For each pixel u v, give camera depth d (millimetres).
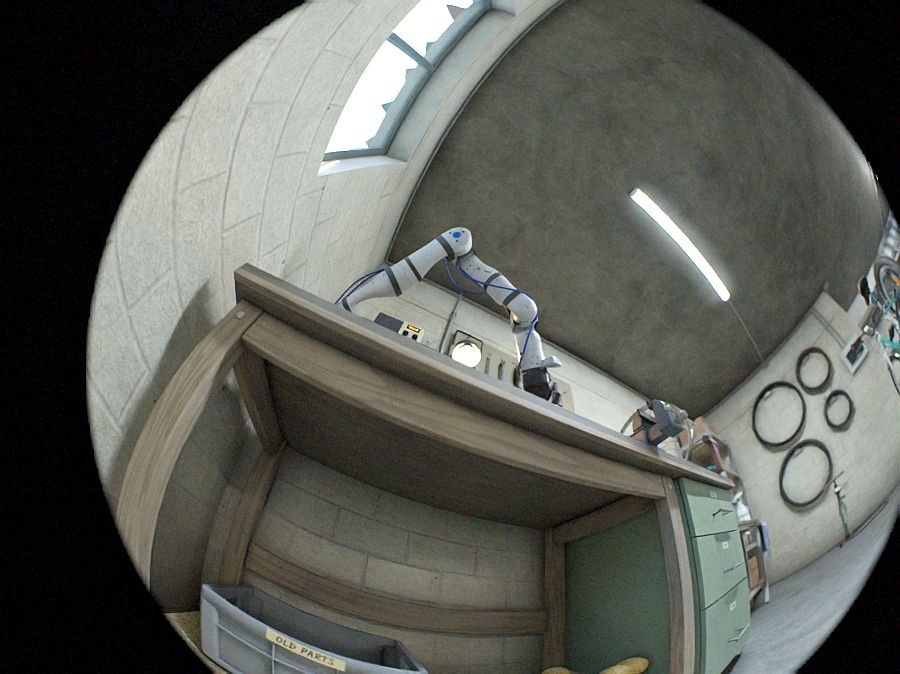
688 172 1115
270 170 276
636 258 1603
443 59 573
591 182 1297
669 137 982
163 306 151
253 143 179
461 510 879
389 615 504
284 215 423
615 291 1789
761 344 1941
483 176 1316
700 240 1424
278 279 342
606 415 1883
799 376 1575
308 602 419
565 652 610
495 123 1077
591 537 888
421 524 815
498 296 786
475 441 442
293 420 575
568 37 586
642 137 1030
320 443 639
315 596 423
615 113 952
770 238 1230
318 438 621
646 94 803
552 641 615
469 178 1324
